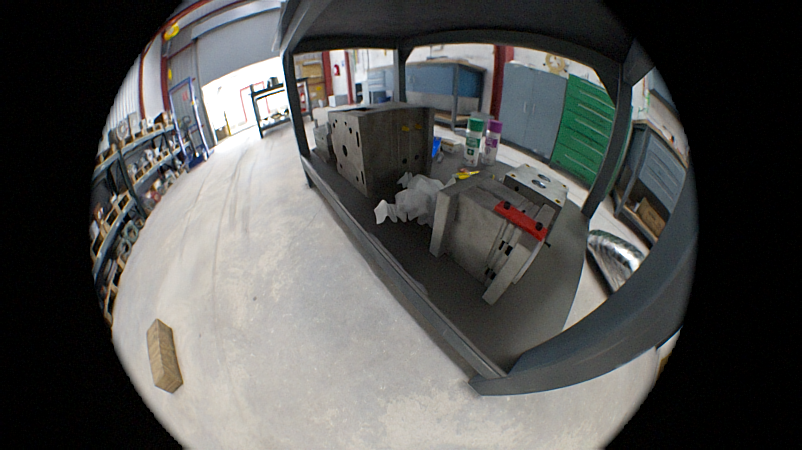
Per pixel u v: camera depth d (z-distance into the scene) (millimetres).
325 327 483
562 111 991
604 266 443
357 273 630
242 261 659
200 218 934
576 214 490
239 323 451
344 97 4629
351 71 3987
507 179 529
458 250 364
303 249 714
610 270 403
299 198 1001
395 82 1033
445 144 850
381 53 2866
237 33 2091
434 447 219
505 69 1195
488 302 306
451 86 1636
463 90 1735
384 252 416
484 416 265
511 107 1393
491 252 291
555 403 216
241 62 2935
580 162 1017
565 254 368
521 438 173
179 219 960
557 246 392
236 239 762
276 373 355
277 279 603
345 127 491
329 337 461
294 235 776
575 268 330
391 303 545
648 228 464
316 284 595
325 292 573
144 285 399
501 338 254
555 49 280
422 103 2848
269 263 657
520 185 496
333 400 323
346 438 241
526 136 1420
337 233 779
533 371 147
